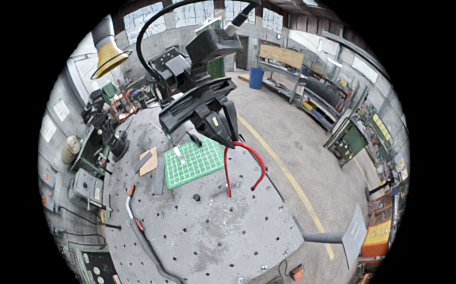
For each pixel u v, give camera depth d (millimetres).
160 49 3366
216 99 149
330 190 1141
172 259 274
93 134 1203
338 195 1069
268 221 348
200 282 227
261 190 413
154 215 365
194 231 341
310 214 1026
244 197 403
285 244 292
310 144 1614
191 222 358
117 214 344
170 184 436
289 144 1614
